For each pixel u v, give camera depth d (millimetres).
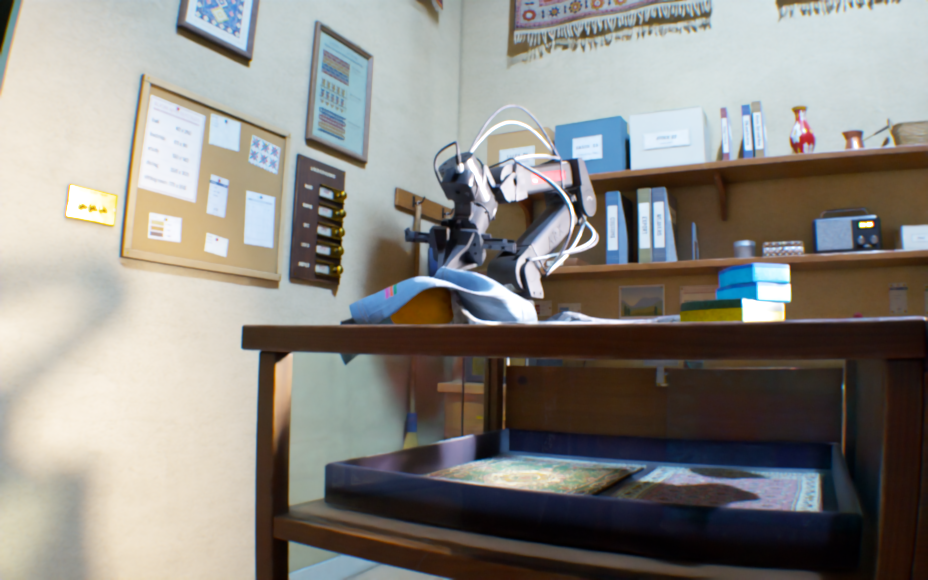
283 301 2169
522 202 2919
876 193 2315
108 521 1534
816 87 2467
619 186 2725
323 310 2346
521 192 1097
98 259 1569
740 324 477
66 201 1490
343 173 2448
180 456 1762
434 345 604
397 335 626
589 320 792
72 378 1485
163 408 1725
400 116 2832
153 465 1679
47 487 1393
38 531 1353
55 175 1463
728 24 2674
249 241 2027
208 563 1811
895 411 430
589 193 1268
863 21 2387
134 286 1664
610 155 2628
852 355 434
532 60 3127
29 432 1368
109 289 1595
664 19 2821
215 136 1914
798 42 2518
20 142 1376
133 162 1649
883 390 445
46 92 1434
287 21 2215
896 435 427
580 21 2970
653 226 2516
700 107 2472
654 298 2704
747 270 889
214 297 1910
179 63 1806
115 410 1589
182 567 1726
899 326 419
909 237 2060
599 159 2650
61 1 1454
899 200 2268
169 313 1763
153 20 1719
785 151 2508
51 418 1424
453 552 603
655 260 2497
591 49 2981
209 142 1893
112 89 1607
